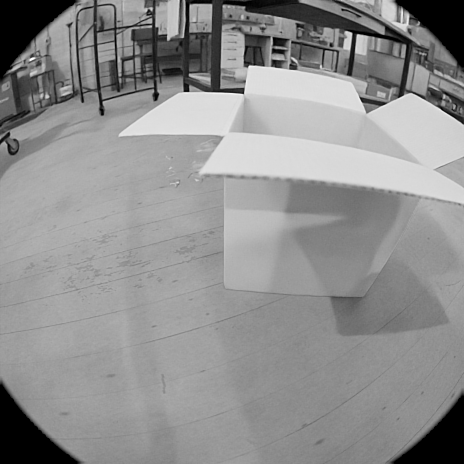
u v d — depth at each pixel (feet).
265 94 1.683
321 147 0.812
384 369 1.164
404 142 1.152
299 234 1.261
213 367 1.233
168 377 1.164
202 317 1.476
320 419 0.982
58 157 3.339
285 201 1.137
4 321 1.186
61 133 4.430
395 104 1.453
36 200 2.384
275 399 1.092
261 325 1.448
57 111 6.927
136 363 1.203
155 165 2.941
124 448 0.795
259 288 1.600
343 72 15.312
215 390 1.129
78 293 1.513
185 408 1.035
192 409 1.035
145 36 7.098
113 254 1.822
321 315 1.497
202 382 1.160
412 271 1.765
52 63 8.169
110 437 0.826
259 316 1.496
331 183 0.510
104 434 0.831
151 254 1.847
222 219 2.187
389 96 4.932
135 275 1.686
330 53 14.183
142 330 1.371
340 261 1.364
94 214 2.192
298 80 1.794
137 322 1.409
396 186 0.513
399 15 12.132
